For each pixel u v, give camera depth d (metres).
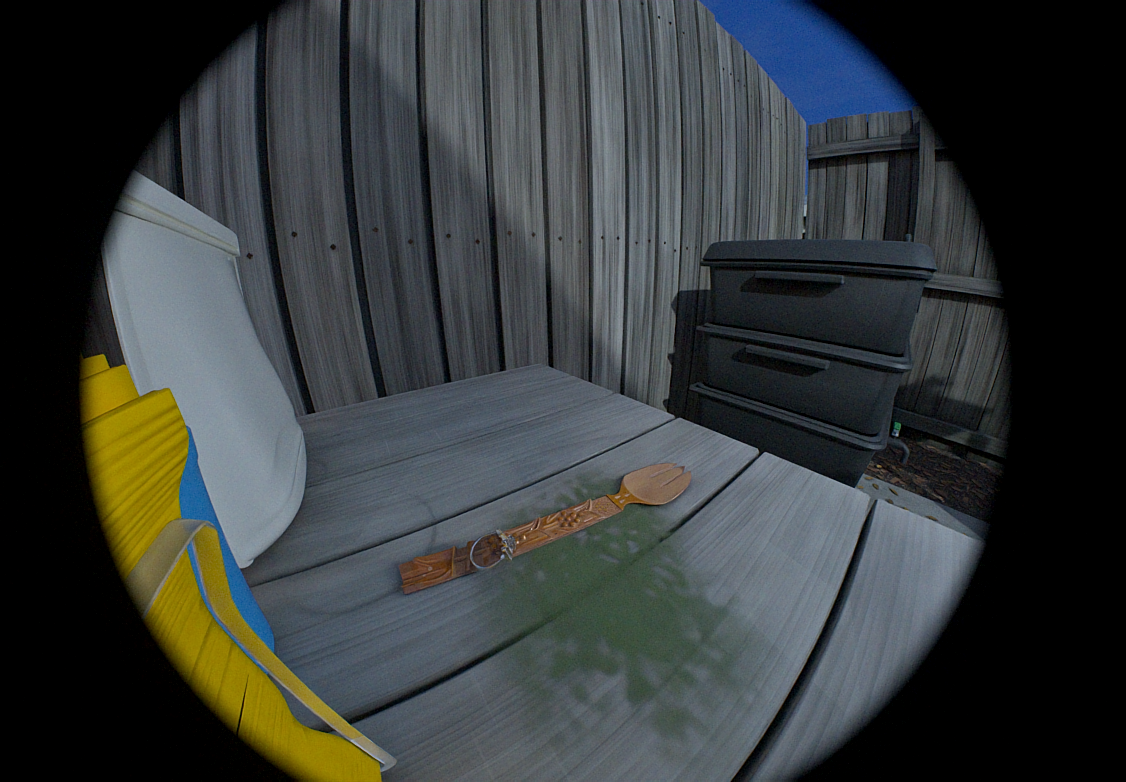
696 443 0.245
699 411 0.731
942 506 0.689
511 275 0.536
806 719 0.065
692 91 0.660
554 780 0.062
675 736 0.070
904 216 0.956
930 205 0.811
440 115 0.391
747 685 0.081
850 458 0.452
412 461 0.235
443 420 0.306
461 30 0.356
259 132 0.283
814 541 0.136
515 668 0.096
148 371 0.081
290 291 0.356
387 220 0.400
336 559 0.145
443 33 0.345
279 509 0.143
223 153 0.258
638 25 0.516
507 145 0.462
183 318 0.101
